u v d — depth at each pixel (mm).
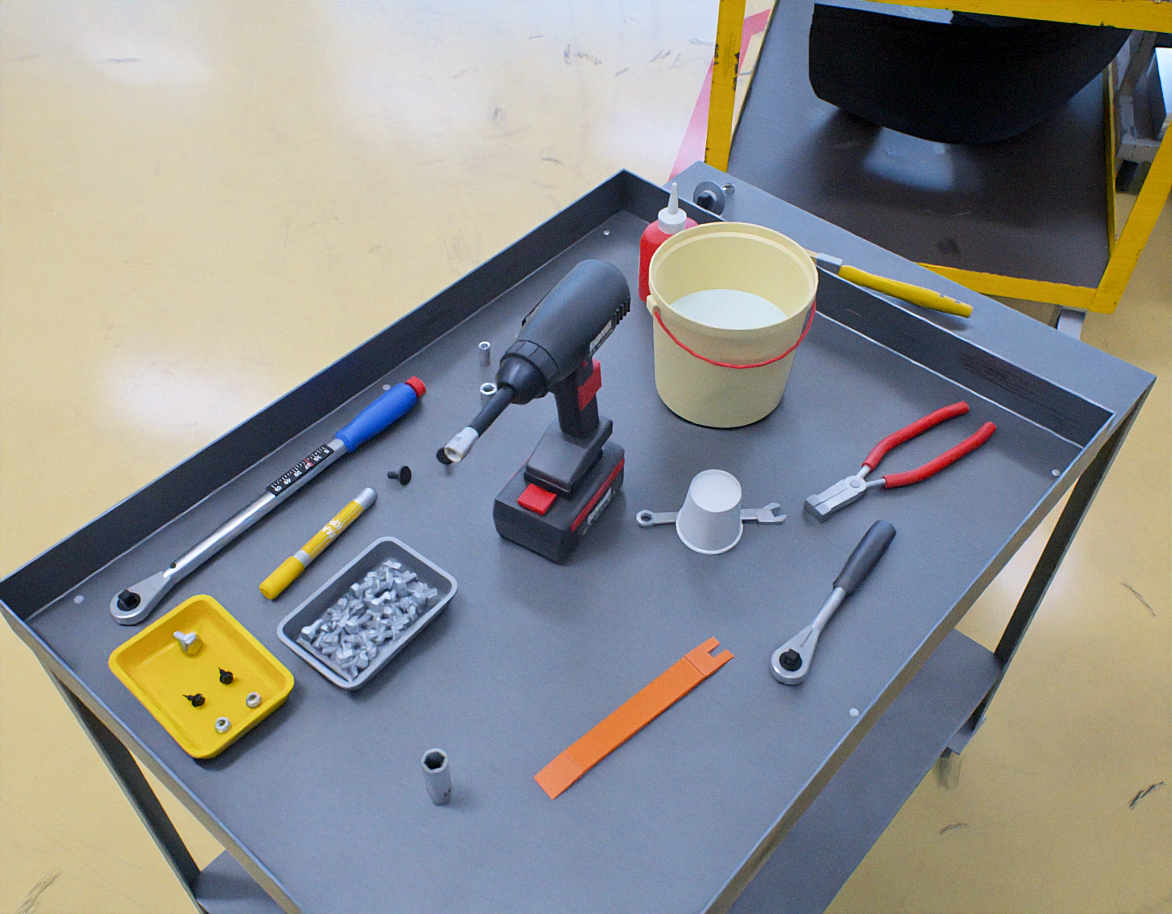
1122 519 2158
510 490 1047
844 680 979
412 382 1177
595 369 998
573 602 1029
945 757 1810
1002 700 1908
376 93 3106
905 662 925
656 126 3012
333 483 1121
